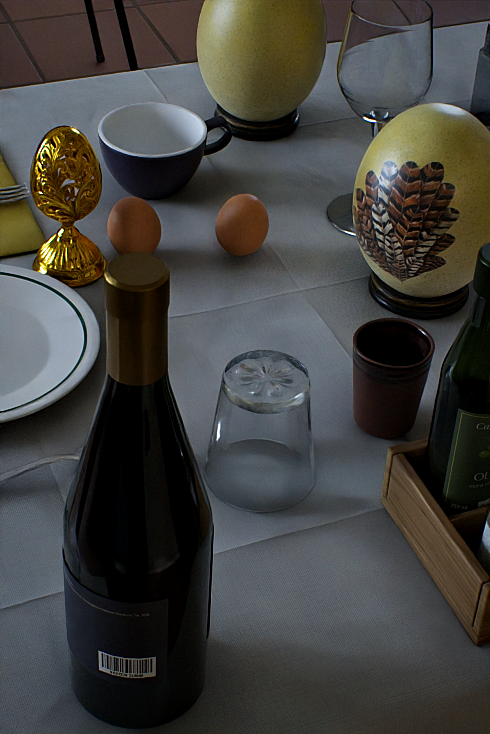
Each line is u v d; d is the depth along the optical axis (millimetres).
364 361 967
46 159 1078
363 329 992
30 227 1198
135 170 1205
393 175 1049
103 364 1065
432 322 1125
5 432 1001
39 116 1353
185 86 1413
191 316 1117
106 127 1243
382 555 925
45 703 820
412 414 1000
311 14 1263
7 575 896
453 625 881
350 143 1340
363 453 1001
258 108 1300
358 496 967
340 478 980
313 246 1202
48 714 814
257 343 1094
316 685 839
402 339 1007
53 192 1136
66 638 858
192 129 1259
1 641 854
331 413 1033
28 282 1116
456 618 885
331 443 1008
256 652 857
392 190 1051
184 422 1018
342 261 1186
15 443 992
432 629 877
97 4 3288
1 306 1104
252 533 935
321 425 1022
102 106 1374
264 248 1196
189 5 3305
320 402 1042
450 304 1126
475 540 913
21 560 906
